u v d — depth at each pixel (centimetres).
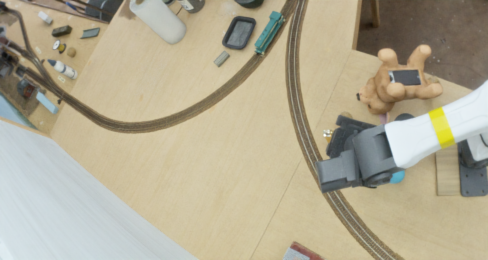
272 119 97.2
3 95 169.4
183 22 124.8
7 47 187.9
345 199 81.7
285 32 104.8
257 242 87.5
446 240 68.6
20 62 174.8
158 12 107.5
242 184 94.6
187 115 109.0
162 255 81.3
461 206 69.4
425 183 74.9
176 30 117.7
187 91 113.1
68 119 136.1
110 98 128.3
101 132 124.5
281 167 91.6
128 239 79.6
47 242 54.4
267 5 111.2
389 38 197.8
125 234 81.8
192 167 103.0
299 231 84.1
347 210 80.0
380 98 75.0
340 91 91.4
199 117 107.7
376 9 185.4
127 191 110.5
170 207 101.7
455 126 38.4
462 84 170.5
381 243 74.5
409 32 193.3
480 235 65.5
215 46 114.4
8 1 220.8
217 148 101.5
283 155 92.4
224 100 105.9
